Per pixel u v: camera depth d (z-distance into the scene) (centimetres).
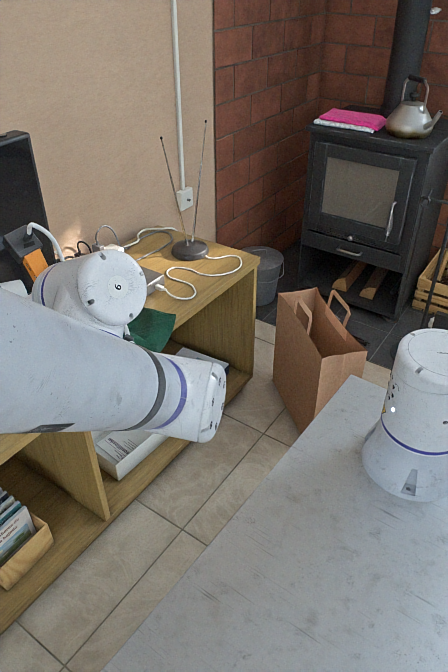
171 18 158.3
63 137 141.1
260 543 91.6
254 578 86.4
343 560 88.7
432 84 223.7
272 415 184.5
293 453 108.1
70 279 65.7
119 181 164.5
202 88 182.2
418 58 193.8
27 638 123.9
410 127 184.6
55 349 30.1
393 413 94.1
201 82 180.6
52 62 130.1
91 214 159.6
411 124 184.3
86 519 142.0
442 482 96.3
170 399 53.1
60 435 129.3
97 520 141.7
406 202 193.6
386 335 220.8
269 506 97.8
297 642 77.9
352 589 84.5
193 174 195.1
